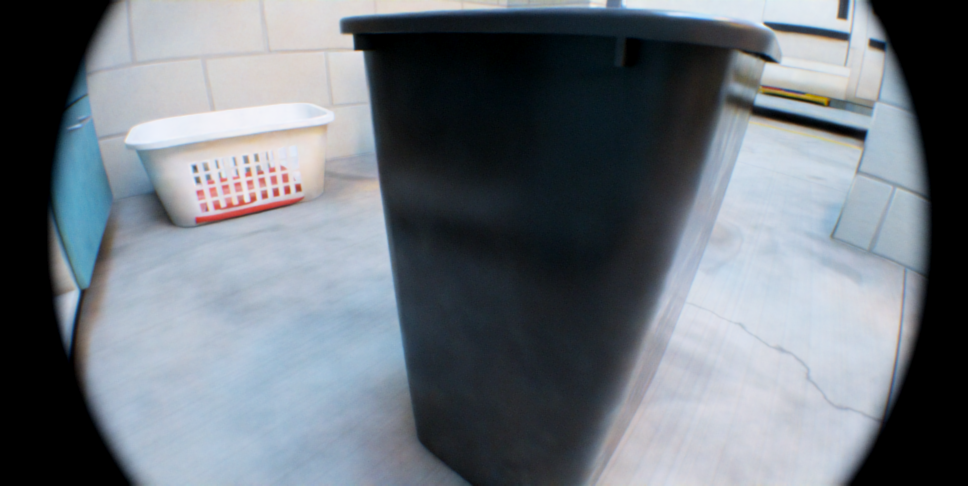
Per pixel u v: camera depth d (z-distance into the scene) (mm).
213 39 1219
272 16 1311
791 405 553
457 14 200
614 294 223
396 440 500
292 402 542
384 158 312
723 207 1318
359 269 878
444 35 229
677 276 276
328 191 1313
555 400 288
